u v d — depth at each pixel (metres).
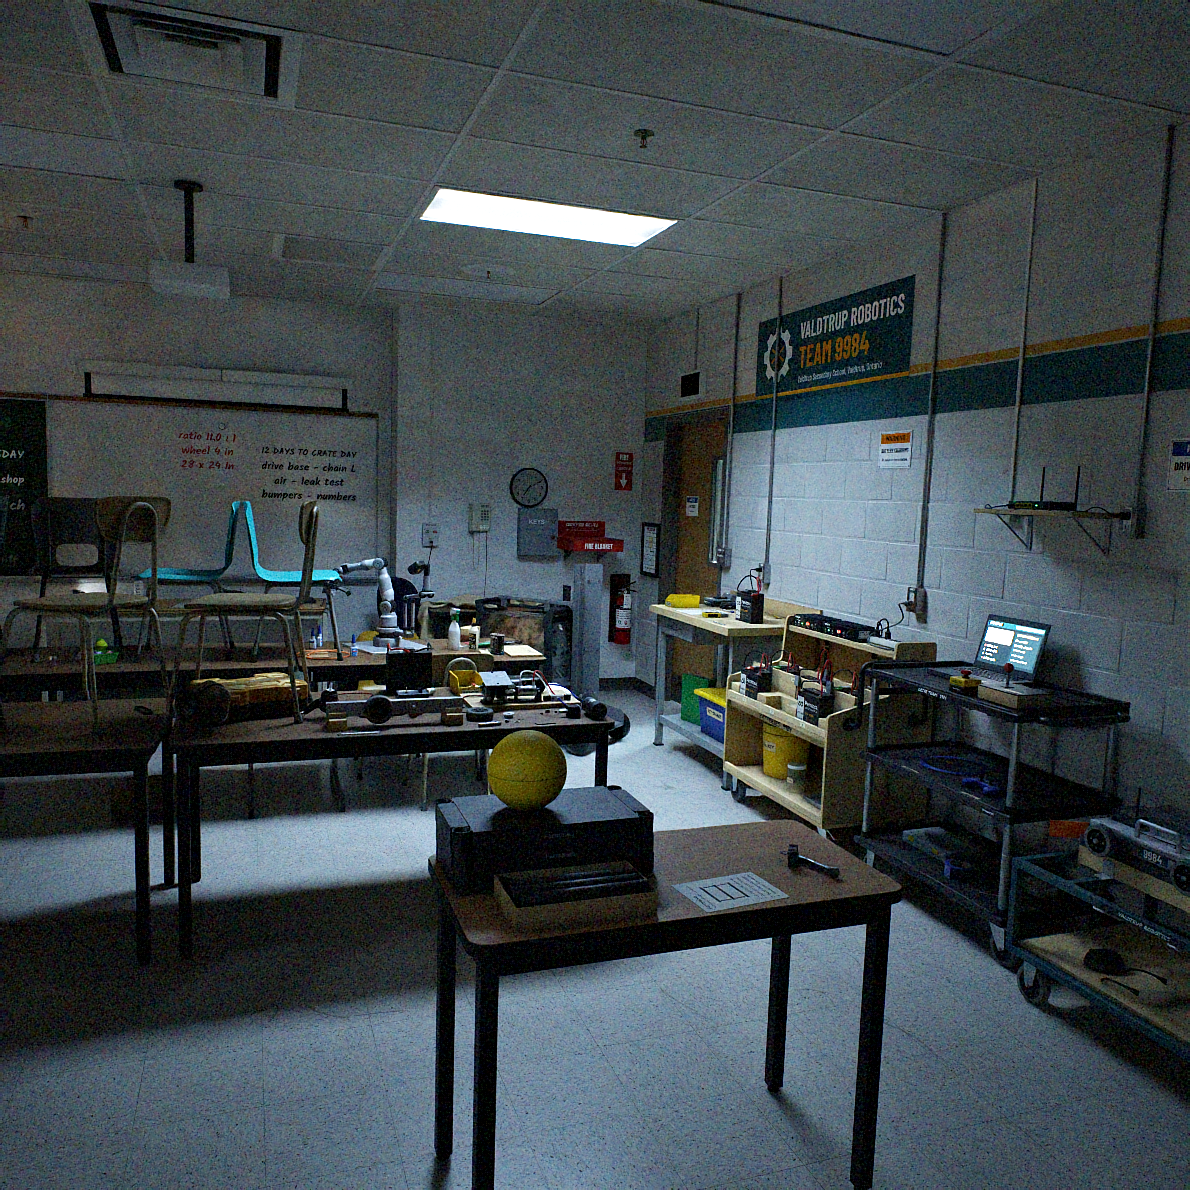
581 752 5.854
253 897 3.722
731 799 5.124
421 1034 2.827
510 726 3.502
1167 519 3.332
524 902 1.888
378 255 5.540
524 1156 2.323
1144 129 3.348
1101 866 3.008
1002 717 3.289
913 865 3.776
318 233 5.100
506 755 2.110
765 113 3.317
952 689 3.580
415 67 3.047
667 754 5.974
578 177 4.056
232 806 4.756
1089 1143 2.439
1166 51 2.777
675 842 2.385
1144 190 3.409
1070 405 3.721
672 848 2.343
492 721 3.556
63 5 2.717
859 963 3.350
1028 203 3.915
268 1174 2.234
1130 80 2.972
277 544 7.142
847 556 5.114
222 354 6.884
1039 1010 3.076
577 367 7.471
